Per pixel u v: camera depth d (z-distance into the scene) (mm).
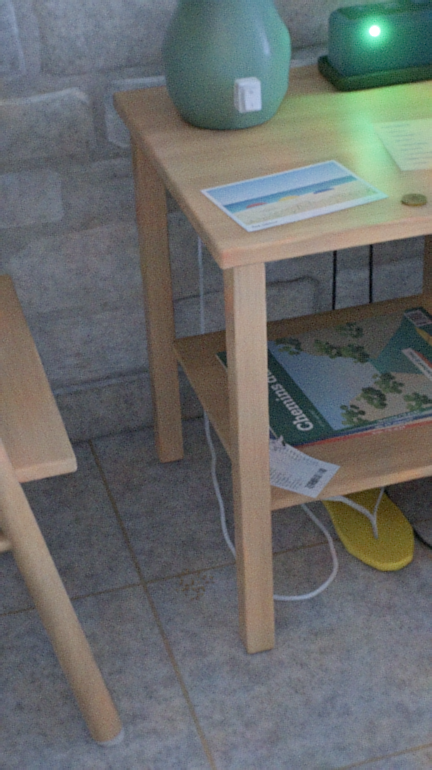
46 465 1221
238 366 1248
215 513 1661
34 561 1239
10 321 1452
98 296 1725
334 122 1414
